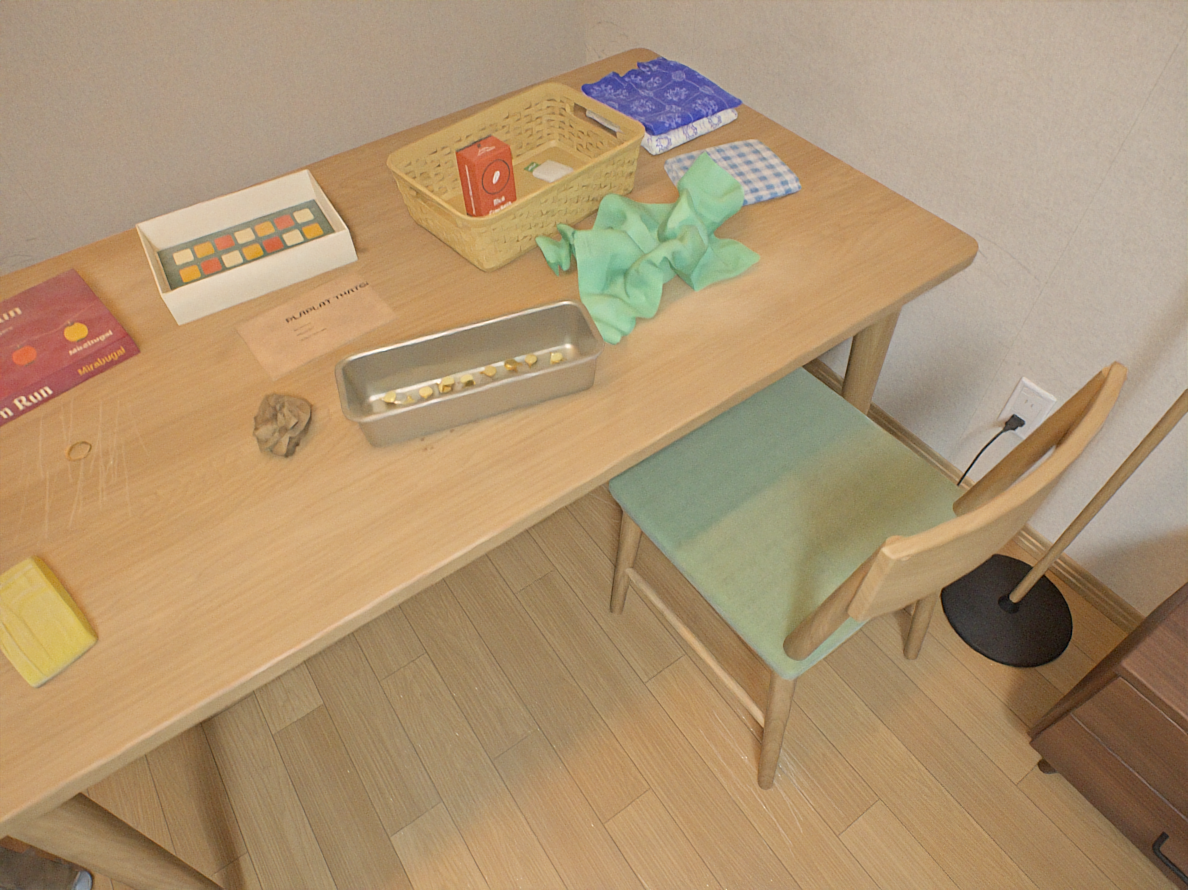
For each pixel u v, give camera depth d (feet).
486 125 3.757
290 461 2.795
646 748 4.365
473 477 2.724
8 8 4.262
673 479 3.751
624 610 4.911
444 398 2.675
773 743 3.789
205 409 2.971
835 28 4.440
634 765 4.309
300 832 4.139
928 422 5.324
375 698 4.597
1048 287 4.094
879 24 4.192
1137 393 3.956
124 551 2.573
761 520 3.571
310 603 2.429
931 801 4.141
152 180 5.285
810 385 4.121
